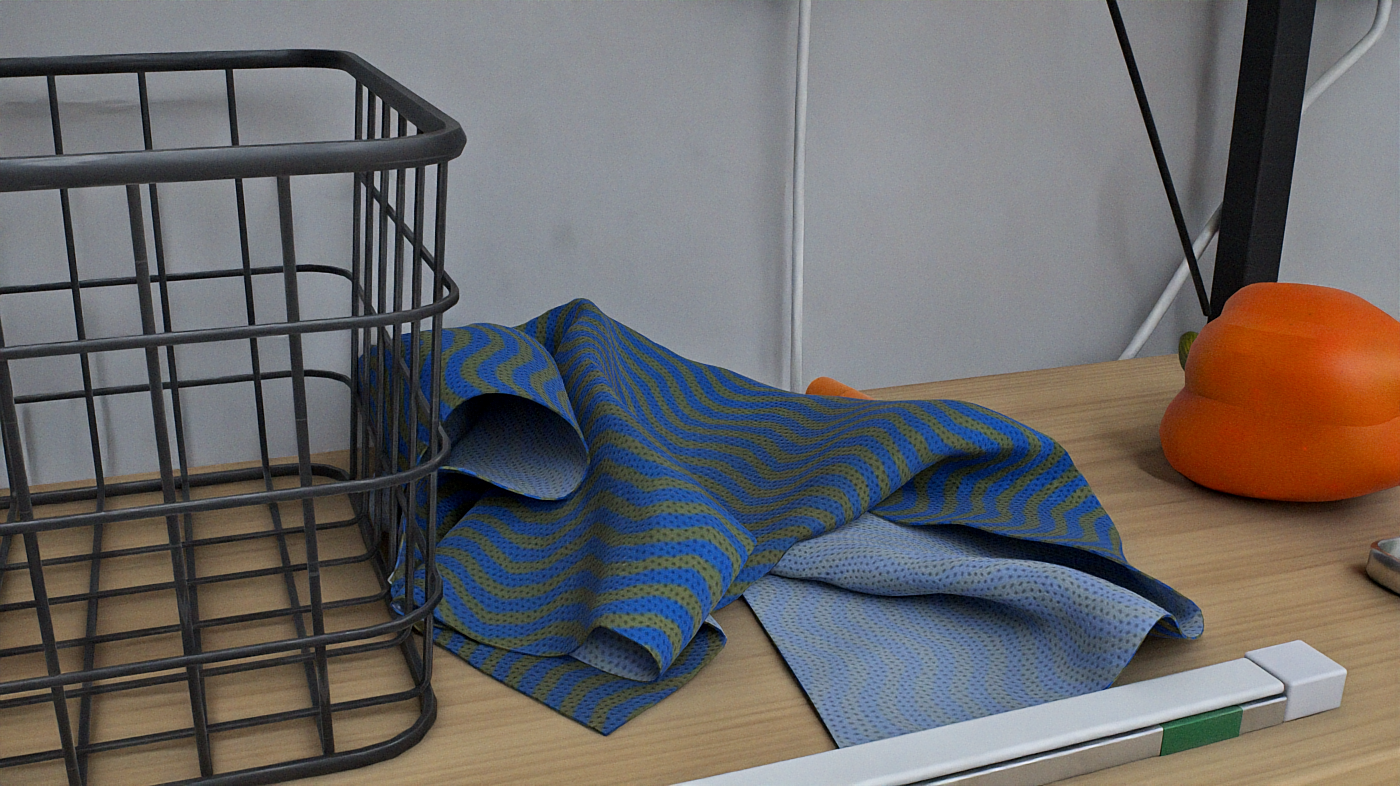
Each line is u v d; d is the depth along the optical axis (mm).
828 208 603
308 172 268
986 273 644
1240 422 467
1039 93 624
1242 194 630
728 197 584
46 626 284
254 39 496
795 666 370
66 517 276
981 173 626
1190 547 450
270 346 532
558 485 420
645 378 502
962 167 621
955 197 625
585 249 568
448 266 549
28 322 497
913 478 480
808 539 422
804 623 395
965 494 471
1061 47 621
